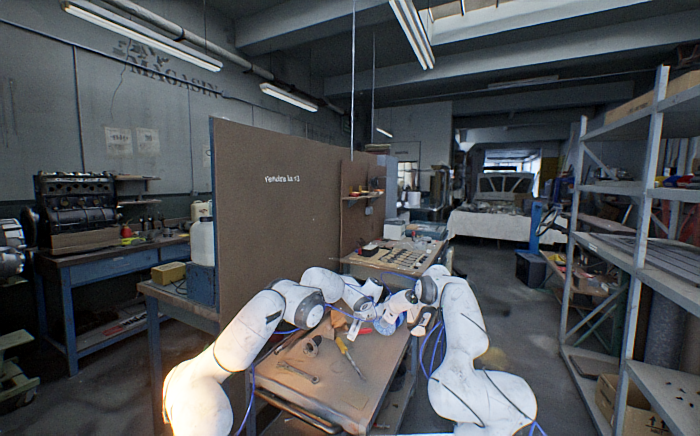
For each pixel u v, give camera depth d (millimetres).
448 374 665
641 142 5239
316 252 1731
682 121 1321
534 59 4069
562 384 1907
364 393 1074
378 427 1341
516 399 617
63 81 2239
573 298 2902
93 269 1977
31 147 2101
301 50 4536
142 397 1741
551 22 3625
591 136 1829
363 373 1184
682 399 1044
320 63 5040
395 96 6986
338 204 1962
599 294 2155
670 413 979
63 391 1779
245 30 3608
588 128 7969
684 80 1174
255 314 696
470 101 7059
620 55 3762
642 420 1341
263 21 3454
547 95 6303
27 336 1671
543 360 2159
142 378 1903
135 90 2700
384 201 2769
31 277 2140
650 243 1692
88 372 1953
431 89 6401
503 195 7481
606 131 1611
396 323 1449
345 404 1020
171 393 620
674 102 1042
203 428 539
